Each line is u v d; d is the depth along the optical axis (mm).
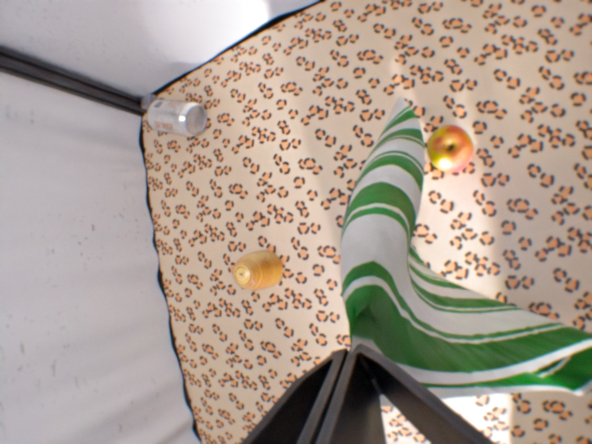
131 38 475
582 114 321
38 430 352
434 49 407
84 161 529
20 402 348
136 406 501
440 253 406
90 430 414
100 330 481
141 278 607
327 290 477
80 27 417
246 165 546
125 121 644
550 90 339
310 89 494
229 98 567
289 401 63
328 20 481
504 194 368
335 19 475
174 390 592
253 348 535
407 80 426
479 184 383
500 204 371
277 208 518
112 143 610
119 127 632
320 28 487
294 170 505
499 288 369
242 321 545
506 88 364
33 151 442
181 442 567
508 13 358
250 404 537
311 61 494
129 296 565
